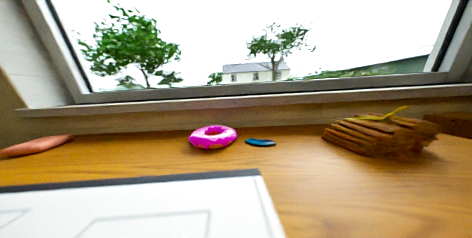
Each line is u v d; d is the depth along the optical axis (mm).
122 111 344
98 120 388
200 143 235
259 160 199
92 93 476
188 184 152
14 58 364
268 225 102
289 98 318
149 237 98
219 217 111
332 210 114
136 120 384
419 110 348
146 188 150
